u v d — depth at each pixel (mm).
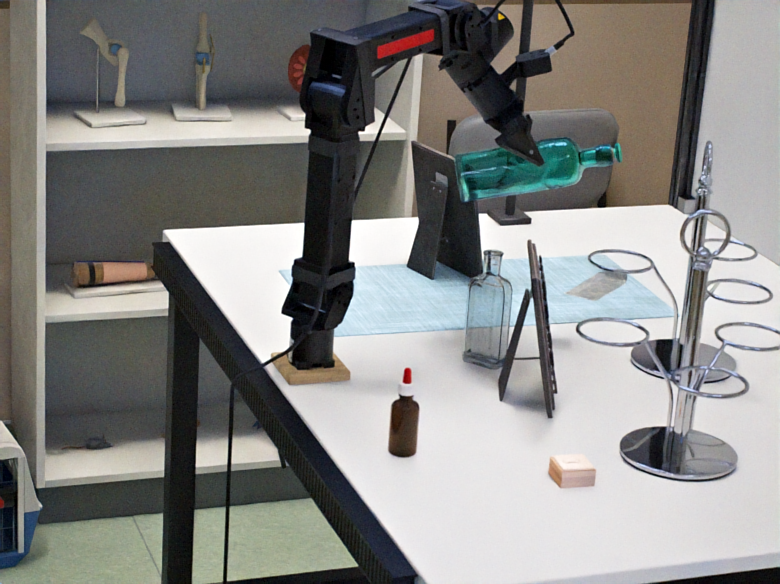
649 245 3276
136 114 3990
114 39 3935
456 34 2663
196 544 4048
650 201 4685
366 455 2405
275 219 4350
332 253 2581
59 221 4182
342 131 2533
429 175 3052
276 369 2651
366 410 2537
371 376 2649
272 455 4211
